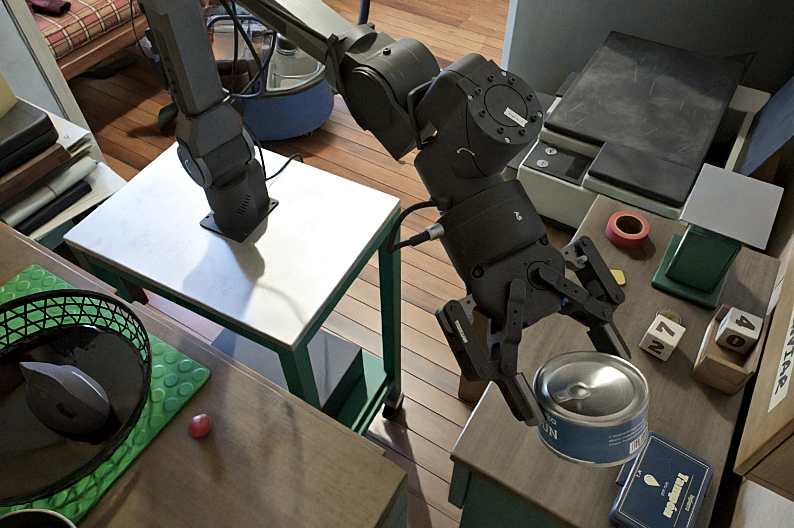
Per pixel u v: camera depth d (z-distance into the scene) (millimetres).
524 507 575
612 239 739
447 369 1538
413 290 1702
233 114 761
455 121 403
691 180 866
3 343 722
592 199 917
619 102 989
